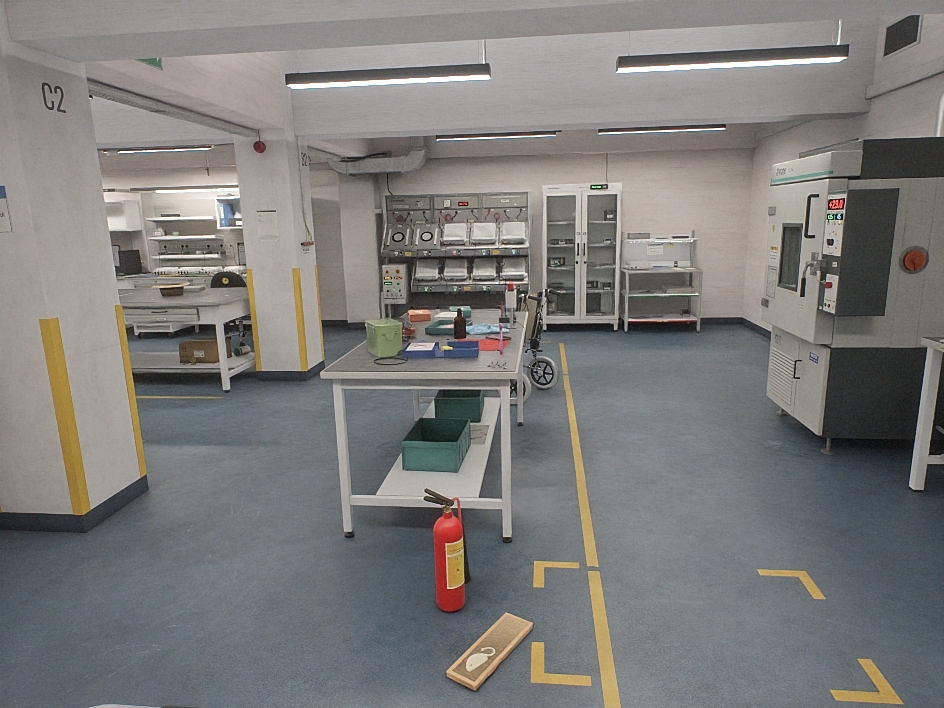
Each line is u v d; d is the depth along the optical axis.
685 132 7.891
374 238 8.499
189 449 4.228
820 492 3.352
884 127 4.928
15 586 2.650
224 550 2.902
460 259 8.229
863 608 2.367
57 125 2.921
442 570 2.358
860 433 3.794
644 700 1.944
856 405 3.760
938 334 3.617
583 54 5.291
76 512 3.079
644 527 3.022
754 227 7.966
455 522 2.348
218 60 4.378
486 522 3.110
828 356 3.719
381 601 2.483
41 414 2.986
